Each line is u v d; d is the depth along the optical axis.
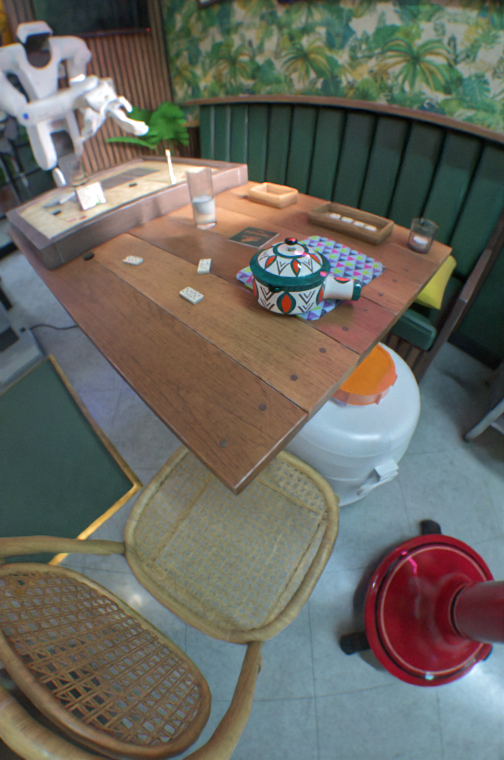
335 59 0.885
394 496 1.004
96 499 1.013
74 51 0.718
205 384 0.398
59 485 1.041
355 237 0.650
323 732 0.552
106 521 0.968
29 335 1.504
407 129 0.882
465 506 0.953
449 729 0.500
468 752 0.435
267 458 0.339
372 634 0.661
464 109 0.735
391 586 0.729
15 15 0.614
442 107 0.783
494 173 0.758
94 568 0.861
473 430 1.050
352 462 0.608
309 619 0.774
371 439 0.583
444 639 0.559
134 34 1.089
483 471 1.030
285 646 0.726
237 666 0.690
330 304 0.490
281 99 1.046
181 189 0.778
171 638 0.738
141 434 1.191
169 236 0.687
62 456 1.120
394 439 0.591
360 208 1.225
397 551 0.802
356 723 0.561
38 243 0.598
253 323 0.470
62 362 1.462
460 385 1.298
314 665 0.685
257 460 0.331
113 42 1.044
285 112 1.143
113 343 0.455
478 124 0.739
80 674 0.186
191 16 1.026
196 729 0.187
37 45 0.588
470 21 0.484
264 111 1.205
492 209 0.838
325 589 0.829
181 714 0.590
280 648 0.723
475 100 0.684
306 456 0.653
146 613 0.782
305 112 1.085
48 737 0.097
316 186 1.300
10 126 1.614
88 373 1.405
